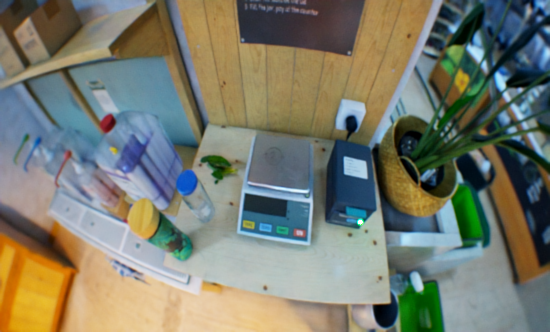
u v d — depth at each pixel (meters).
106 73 0.599
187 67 0.593
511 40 1.617
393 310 0.623
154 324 1.032
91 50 0.279
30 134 0.935
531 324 0.702
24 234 0.803
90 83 0.639
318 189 0.626
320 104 0.615
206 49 0.523
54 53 0.314
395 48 0.431
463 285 1.102
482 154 1.202
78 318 0.927
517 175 1.097
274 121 0.704
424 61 2.871
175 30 0.498
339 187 0.479
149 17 0.376
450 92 2.068
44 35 0.270
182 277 0.816
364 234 0.548
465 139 0.444
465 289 1.082
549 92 1.072
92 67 0.577
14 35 0.249
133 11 0.364
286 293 0.471
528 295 0.861
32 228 0.950
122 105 0.729
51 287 0.802
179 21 0.477
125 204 0.926
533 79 0.257
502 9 1.730
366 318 0.635
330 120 0.658
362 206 0.453
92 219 0.901
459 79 1.880
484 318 0.922
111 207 0.871
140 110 0.741
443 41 2.834
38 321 0.621
